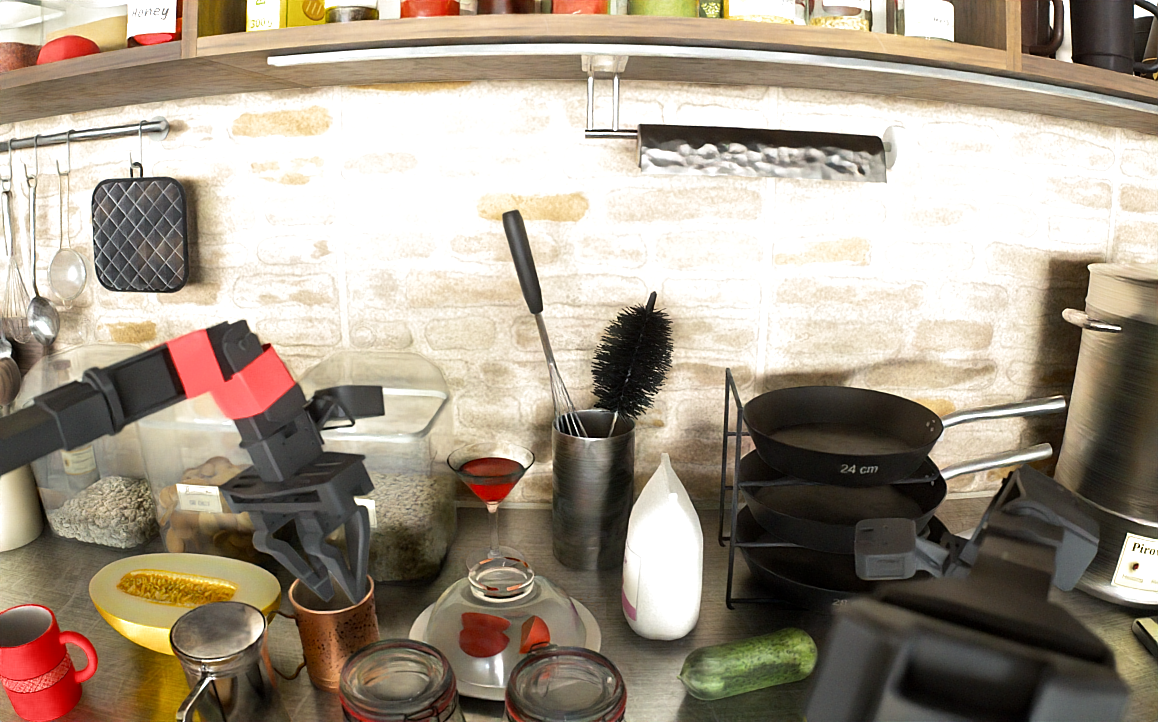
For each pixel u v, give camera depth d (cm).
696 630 74.1
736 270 96.6
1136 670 58.0
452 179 93.9
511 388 100.5
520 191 94.1
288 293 96.7
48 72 58.8
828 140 76.4
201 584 66.8
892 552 47.8
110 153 92.2
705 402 100.6
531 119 91.8
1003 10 58.4
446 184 94.0
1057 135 91.3
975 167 92.8
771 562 84.2
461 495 104.3
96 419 36.0
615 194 93.9
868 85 81.4
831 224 95.2
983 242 95.6
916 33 63.9
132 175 85.6
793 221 94.6
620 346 88.4
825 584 78.4
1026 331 98.2
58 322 90.3
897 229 95.3
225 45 58.9
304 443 49.5
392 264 96.5
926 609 24.7
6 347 94.1
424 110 91.4
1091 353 74.7
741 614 76.8
